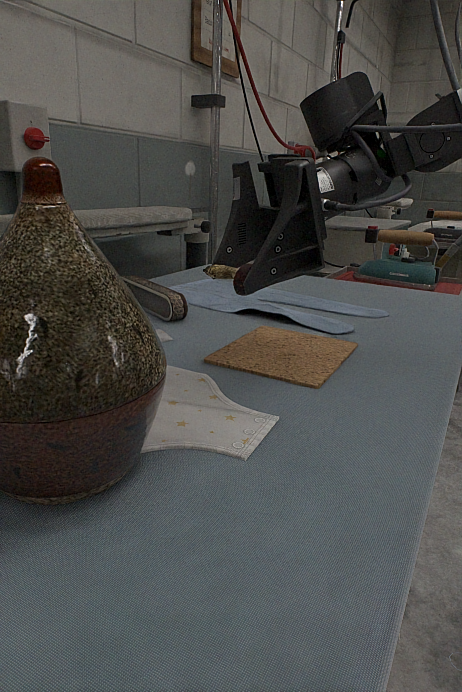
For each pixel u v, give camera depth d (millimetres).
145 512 327
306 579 277
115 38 1109
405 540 313
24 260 287
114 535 305
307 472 379
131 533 308
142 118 1236
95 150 1118
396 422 463
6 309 279
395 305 915
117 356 296
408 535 318
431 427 457
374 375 576
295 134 2118
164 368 342
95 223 951
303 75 2071
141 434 336
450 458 2035
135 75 1184
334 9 2239
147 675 220
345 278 1286
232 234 499
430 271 1136
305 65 2070
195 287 994
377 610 259
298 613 255
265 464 387
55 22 960
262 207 508
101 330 293
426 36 3277
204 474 372
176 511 329
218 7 1302
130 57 1158
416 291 1043
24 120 875
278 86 1882
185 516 325
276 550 298
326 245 1781
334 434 437
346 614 255
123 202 1233
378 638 245
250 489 355
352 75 469
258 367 577
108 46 1091
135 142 1234
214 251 1524
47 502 326
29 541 298
